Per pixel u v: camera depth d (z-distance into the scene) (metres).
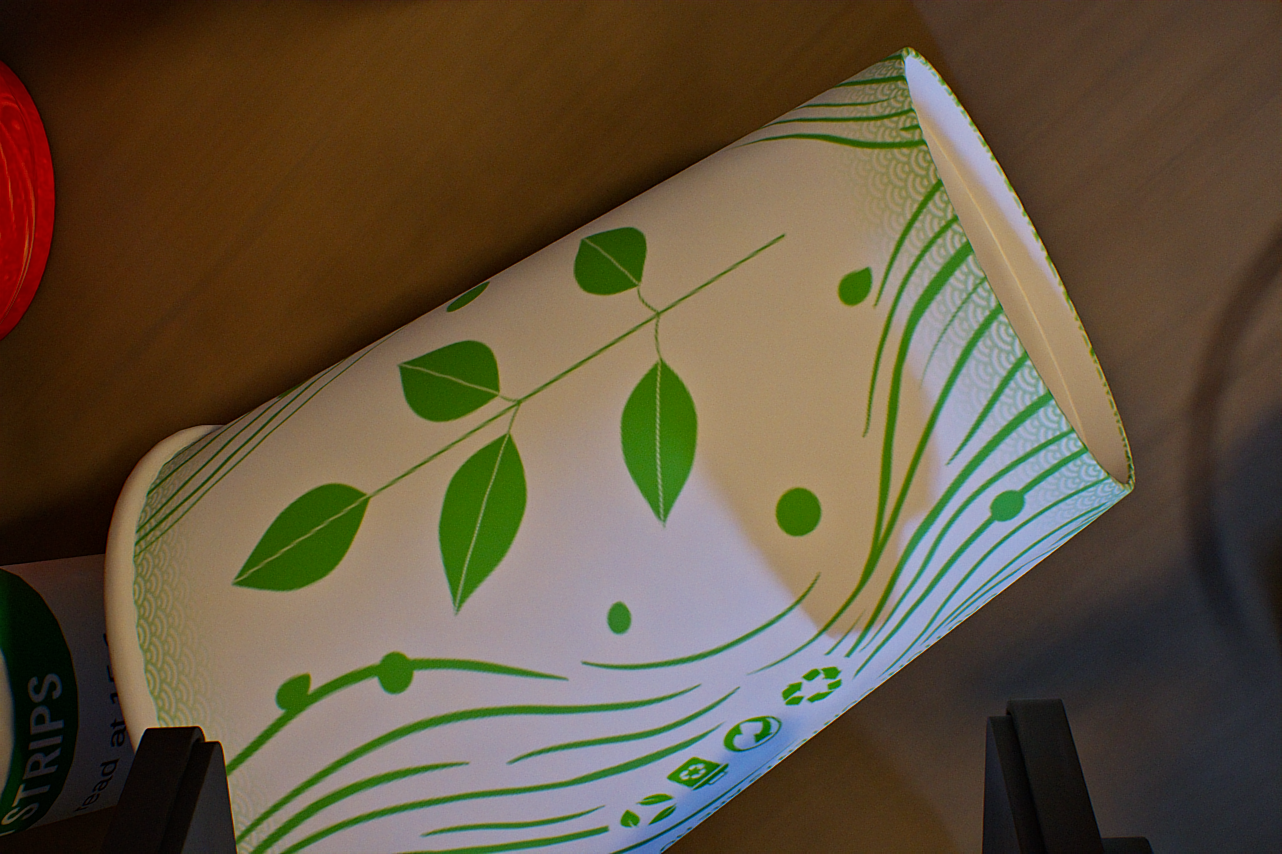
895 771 0.279
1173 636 0.260
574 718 0.232
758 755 0.244
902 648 0.238
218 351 0.335
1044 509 0.228
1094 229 0.264
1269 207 0.253
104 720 0.303
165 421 0.341
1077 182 0.265
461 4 0.311
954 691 0.274
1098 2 0.263
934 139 0.261
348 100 0.322
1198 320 0.258
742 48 0.288
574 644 0.230
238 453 0.254
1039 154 0.267
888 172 0.222
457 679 0.232
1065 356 0.264
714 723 0.235
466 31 0.310
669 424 0.225
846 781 0.282
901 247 0.219
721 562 0.226
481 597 0.231
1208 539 0.258
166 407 0.341
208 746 0.201
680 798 0.243
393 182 0.318
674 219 0.235
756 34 0.287
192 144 0.337
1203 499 0.258
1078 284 0.265
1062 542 0.238
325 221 0.324
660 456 0.225
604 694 0.231
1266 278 0.253
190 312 0.338
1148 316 0.261
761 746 0.242
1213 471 0.257
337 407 0.249
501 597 0.230
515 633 0.230
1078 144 0.265
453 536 0.232
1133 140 0.261
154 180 0.341
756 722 0.237
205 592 0.244
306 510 0.241
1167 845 0.261
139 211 0.343
